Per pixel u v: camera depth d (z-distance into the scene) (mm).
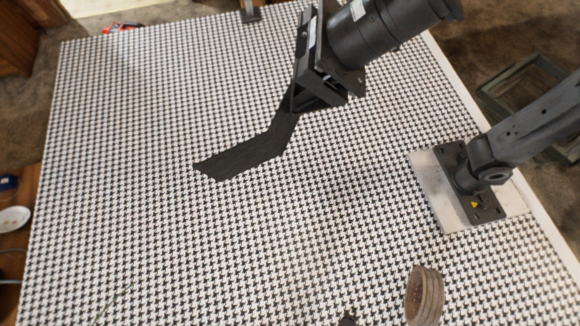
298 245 579
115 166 666
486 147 497
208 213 612
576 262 558
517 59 1818
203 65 799
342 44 274
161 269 564
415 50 809
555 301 527
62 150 687
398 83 758
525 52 1842
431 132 690
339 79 281
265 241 584
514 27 1944
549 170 1480
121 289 549
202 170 361
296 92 341
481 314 520
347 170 650
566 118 371
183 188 638
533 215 597
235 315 526
